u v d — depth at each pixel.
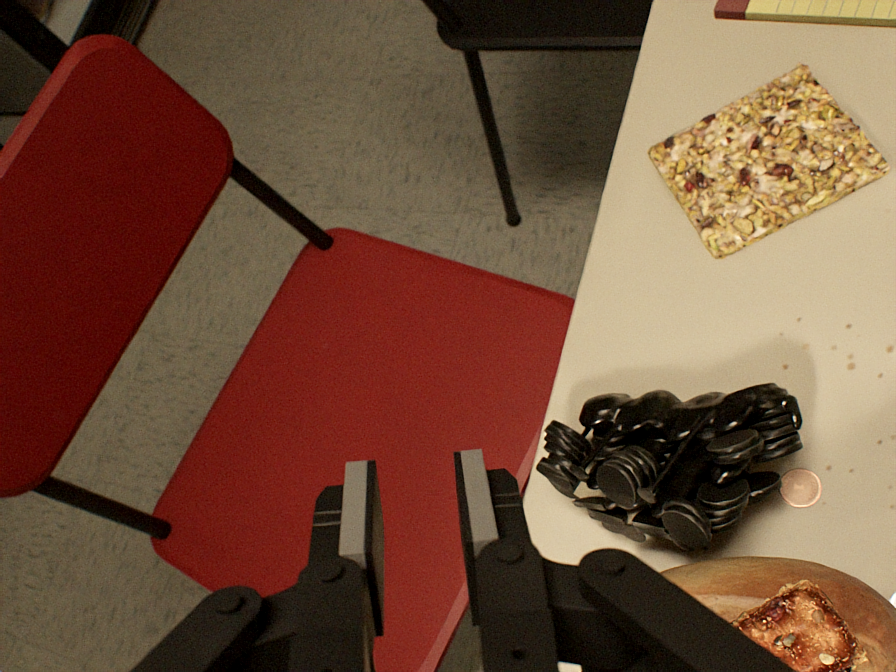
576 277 1.433
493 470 0.205
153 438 1.660
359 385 0.965
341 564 0.170
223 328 1.700
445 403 0.913
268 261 1.722
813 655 0.326
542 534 0.513
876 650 0.377
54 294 0.826
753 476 0.462
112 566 1.579
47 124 0.785
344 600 0.161
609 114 1.535
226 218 1.818
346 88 1.828
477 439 0.882
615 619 0.156
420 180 1.648
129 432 1.690
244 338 1.668
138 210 0.867
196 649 0.153
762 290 0.518
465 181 1.604
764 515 0.469
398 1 1.870
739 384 0.502
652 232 0.562
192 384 1.674
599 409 0.492
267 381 1.019
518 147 1.586
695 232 0.550
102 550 1.602
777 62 0.575
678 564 0.476
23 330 0.813
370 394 0.954
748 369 0.503
